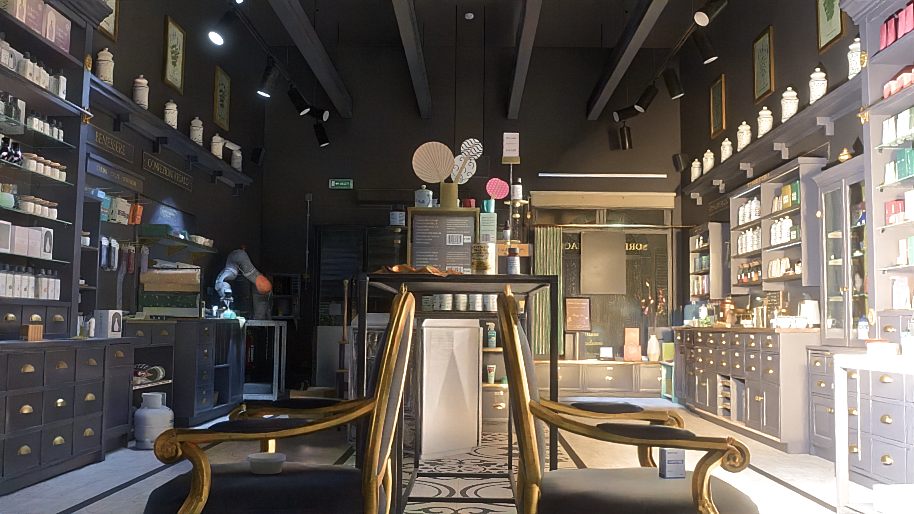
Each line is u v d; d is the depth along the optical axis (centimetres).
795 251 721.0
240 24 1026.2
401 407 376.1
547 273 1057.2
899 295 486.8
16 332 465.6
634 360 1085.9
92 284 594.2
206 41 897.1
